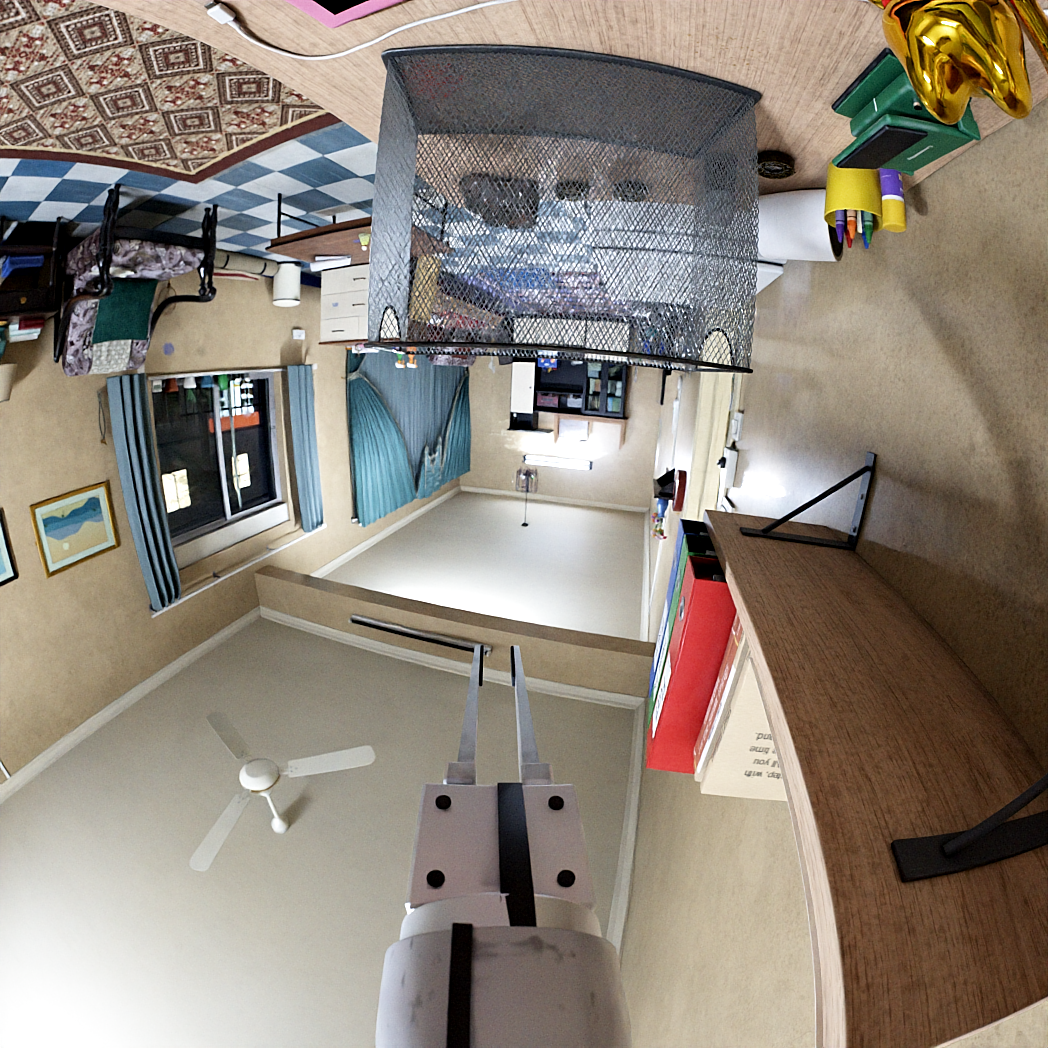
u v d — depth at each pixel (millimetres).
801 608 361
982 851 104
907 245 352
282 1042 842
